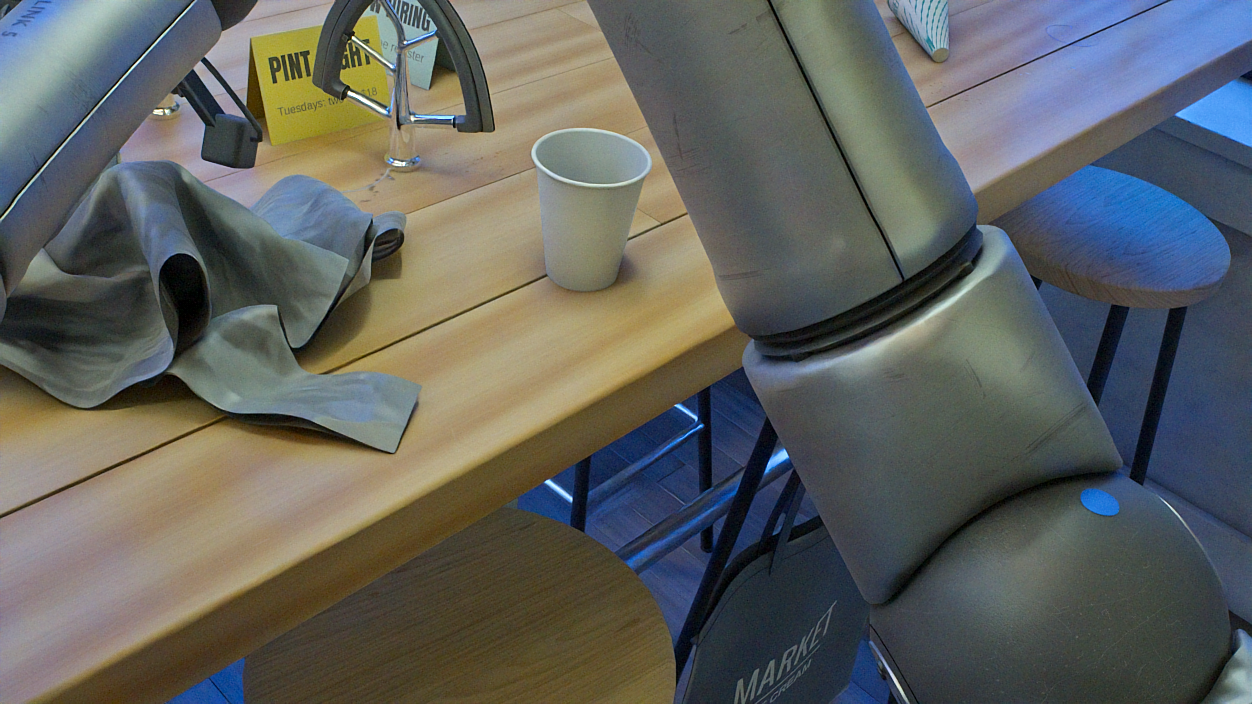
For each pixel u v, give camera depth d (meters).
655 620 0.983
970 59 1.173
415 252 0.794
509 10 1.140
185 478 0.608
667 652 0.958
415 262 0.785
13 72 0.461
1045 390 0.307
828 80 0.291
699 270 0.816
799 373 0.310
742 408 2.453
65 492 0.591
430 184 0.867
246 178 0.845
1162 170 1.961
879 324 0.304
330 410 0.642
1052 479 0.317
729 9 0.285
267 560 0.571
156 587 0.551
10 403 0.637
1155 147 1.955
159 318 0.689
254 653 0.913
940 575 0.315
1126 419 2.185
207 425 0.643
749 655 1.185
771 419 0.333
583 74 1.045
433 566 1.002
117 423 0.634
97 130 0.485
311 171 0.862
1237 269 1.946
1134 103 1.134
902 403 0.300
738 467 2.308
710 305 0.784
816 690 1.383
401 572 0.993
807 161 0.293
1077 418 0.314
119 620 0.534
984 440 0.305
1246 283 1.947
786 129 0.292
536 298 0.768
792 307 0.307
